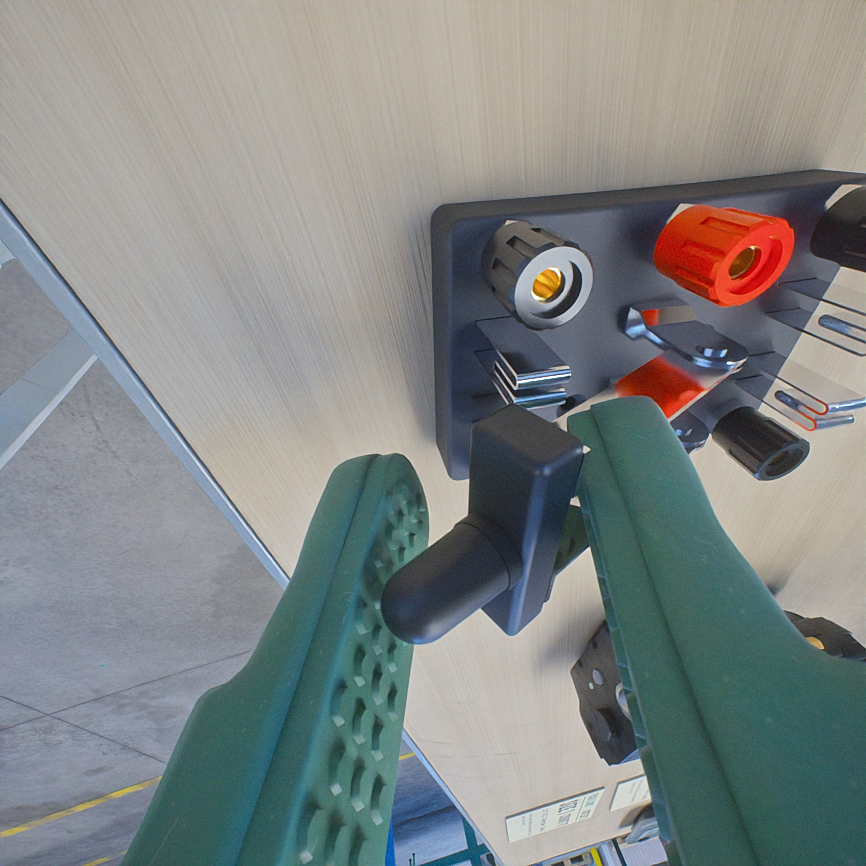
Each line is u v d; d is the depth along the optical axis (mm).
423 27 60
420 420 101
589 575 163
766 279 62
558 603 172
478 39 62
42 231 65
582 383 88
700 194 71
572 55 65
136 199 65
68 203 64
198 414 89
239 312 78
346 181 69
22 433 463
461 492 120
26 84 56
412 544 61
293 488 106
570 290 58
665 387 61
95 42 55
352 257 76
